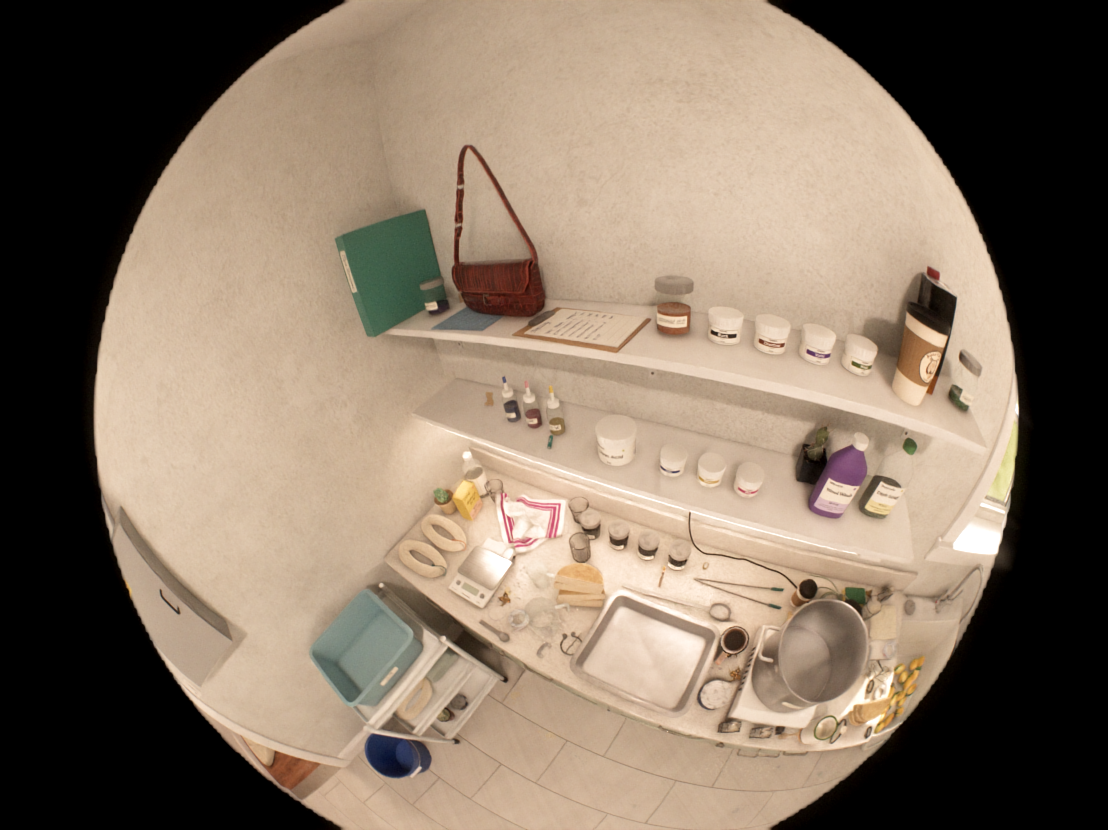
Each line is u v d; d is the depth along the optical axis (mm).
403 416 1155
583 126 522
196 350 484
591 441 862
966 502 372
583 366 910
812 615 591
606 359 564
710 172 470
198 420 519
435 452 1328
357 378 959
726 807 590
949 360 336
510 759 1056
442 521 1234
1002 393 197
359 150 700
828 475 508
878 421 522
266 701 600
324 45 331
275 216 574
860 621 458
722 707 592
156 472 392
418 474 1268
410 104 627
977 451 211
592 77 437
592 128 517
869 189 305
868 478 583
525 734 1175
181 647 287
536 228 730
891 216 303
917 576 554
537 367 1003
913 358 294
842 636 510
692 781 812
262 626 681
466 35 428
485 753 1084
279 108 396
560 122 535
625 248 657
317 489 889
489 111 575
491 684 1324
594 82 444
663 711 588
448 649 1196
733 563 946
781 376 430
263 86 279
